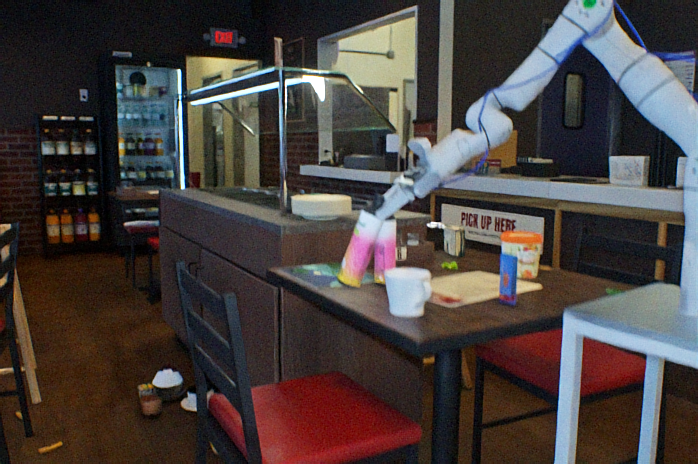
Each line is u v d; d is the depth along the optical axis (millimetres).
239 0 6620
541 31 4693
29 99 5962
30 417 2277
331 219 2015
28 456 2123
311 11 5936
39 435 2280
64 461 2094
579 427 2376
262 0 7014
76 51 6117
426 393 2707
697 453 2166
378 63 9146
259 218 2032
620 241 1930
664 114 1179
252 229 2091
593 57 5144
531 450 2196
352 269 1300
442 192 4028
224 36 6799
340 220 1989
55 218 5887
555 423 2412
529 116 4743
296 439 1297
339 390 1560
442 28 4229
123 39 6325
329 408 1452
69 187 5916
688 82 4776
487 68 4474
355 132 6207
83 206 6324
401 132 9506
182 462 2100
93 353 3194
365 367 2086
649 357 1437
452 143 1297
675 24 4837
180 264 1430
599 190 2919
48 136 5761
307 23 6030
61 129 6128
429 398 2653
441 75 4275
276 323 1921
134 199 3952
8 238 2032
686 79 4789
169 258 3175
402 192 1276
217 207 2433
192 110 9967
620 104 5261
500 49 4513
